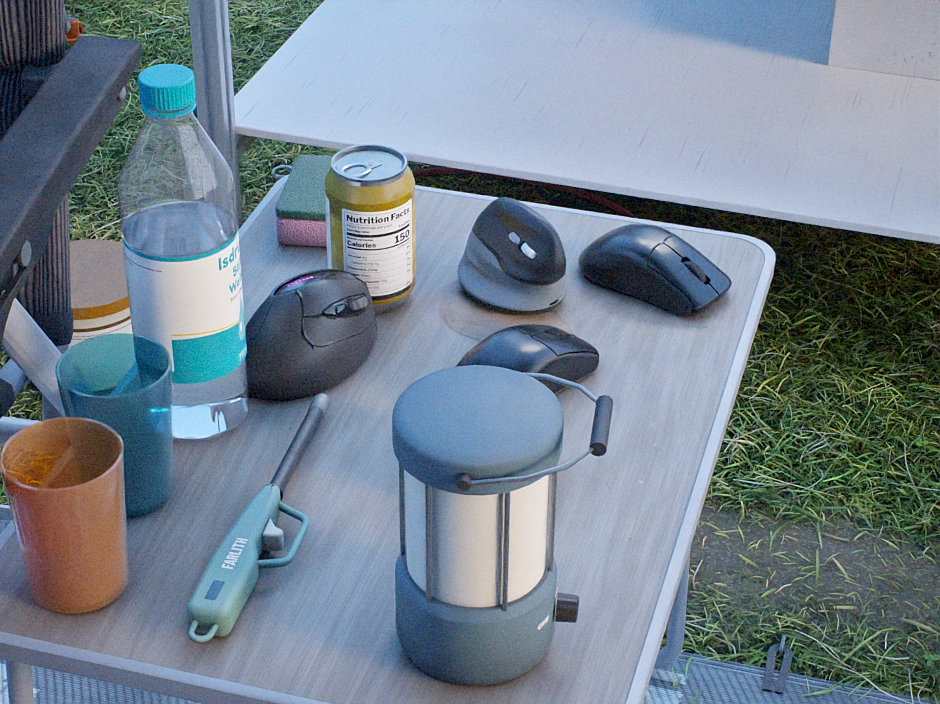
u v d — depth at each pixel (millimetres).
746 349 1373
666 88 2347
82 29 2937
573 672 1092
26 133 1260
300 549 1182
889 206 2105
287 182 1507
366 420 1296
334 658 1100
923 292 2387
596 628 1124
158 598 1142
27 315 1274
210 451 1265
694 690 1788
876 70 2388
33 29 1366
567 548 1185
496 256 1400
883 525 2000
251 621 1126
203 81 2192
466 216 1529
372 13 2527
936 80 2372
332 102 2306
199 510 1213
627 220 1525
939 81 2370
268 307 1310
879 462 2092
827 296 2377
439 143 2220
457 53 2425
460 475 989
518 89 2341
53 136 1257
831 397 2188
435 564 1043
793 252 2466
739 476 2060
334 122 2262
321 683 1083
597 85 2352
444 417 1015
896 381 2223
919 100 2325
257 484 1236
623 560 1175
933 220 2080
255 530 1162
